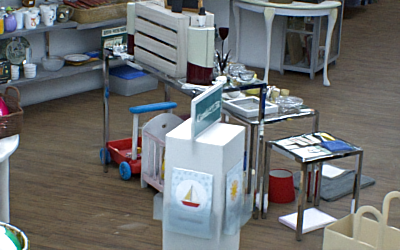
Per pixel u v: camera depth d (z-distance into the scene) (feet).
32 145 19.457
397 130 21.301
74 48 22.866
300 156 15.217
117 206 16.536
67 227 15.612
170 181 7.061
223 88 14.969
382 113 22.540
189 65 15.028
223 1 25.601
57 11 20.950
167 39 15.538
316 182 16.727
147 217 16.123
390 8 35.899
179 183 7.020
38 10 20.639
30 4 20.965
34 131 20.330
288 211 16.591
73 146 19.487
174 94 23.484
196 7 15.608
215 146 6.817
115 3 22.990
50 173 17.959
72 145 19.544
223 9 25.670
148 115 21.727
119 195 17.025
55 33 22.288
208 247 7.099
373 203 17.085
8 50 21.070
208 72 15.024
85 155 18.990
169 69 15.628
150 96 23.237
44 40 22.084
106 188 17.327
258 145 15.742
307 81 25.138
